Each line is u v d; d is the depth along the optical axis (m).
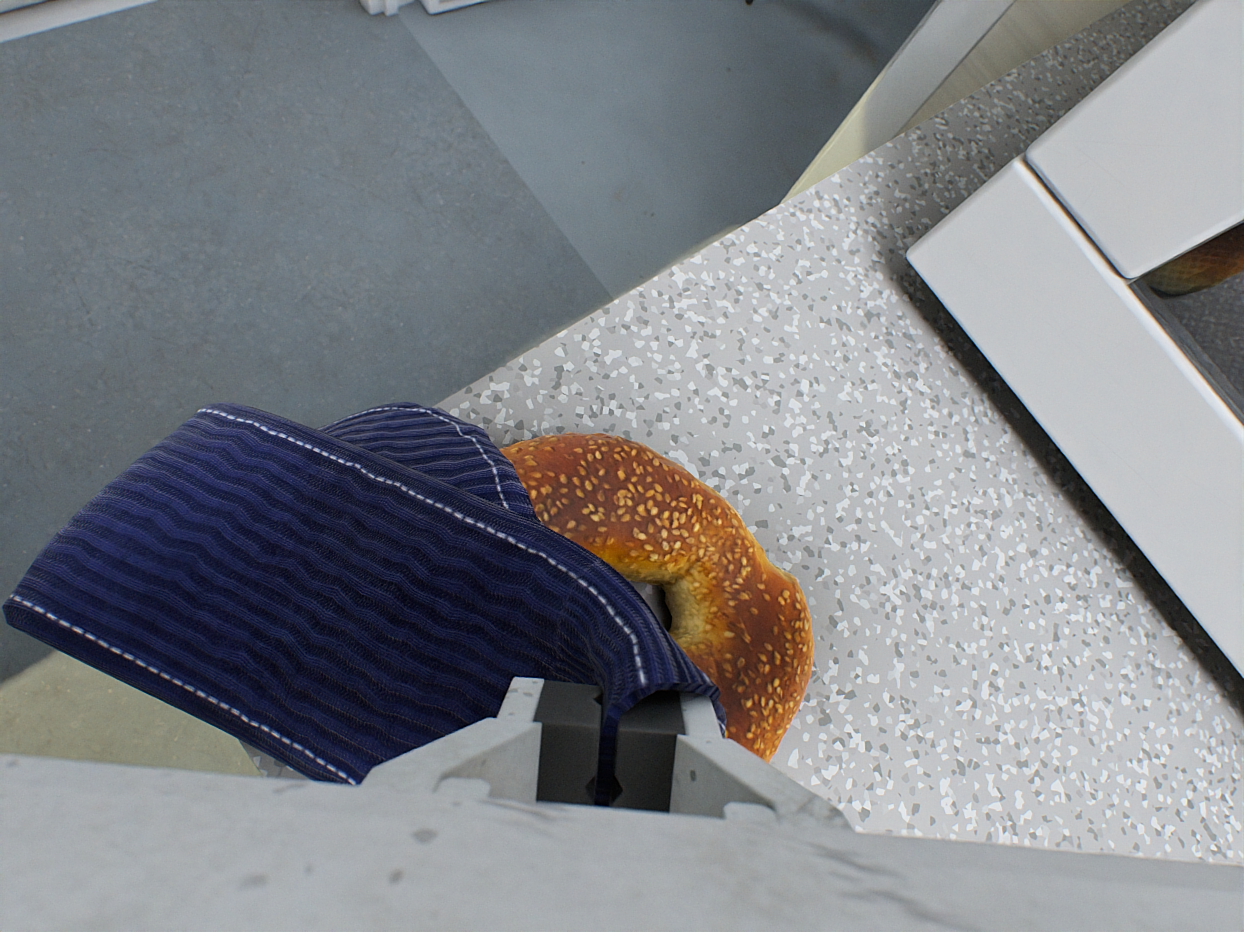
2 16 1.102
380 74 1.267
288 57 1.226
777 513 0.200
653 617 0.107
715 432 0.202
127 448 0.978
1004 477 0.226
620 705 0.094
